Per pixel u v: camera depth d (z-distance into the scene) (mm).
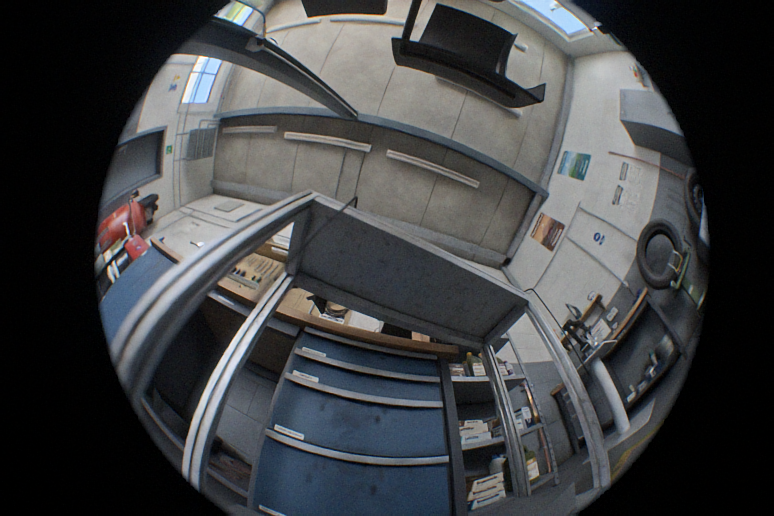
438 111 2312
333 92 1302
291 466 216
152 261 385
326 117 2313
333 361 538
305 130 2398
